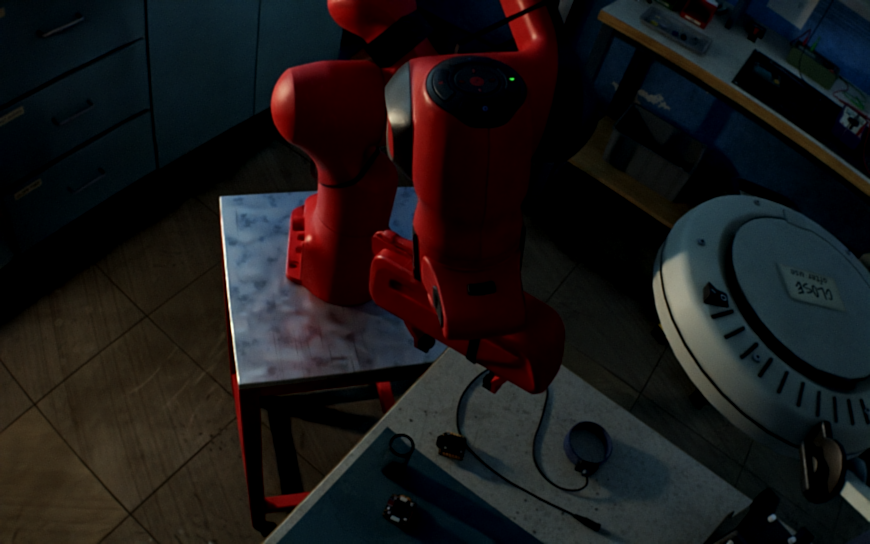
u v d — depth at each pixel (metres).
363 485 0.739
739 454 1.841
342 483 0.735
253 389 0.905
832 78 1.739
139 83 1.613
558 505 0.779
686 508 0.812
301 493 1.355
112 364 1.569
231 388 1.618
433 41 2.899
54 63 1.322
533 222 2.271
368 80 0.748
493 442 0.817
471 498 0.759
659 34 1.650
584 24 2.425
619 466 0.833
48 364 1.515
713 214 0.422
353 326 0.992
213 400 1.584
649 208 2.204
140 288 1.735
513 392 0.871
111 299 1.687
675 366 2.005
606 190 2.490
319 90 0.728
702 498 0.827
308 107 0.728
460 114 0.417
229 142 2.186
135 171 1.810
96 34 1.382
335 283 0.985
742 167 2.368
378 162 0.874
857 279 0.411
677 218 2.210
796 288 0.381
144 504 1.369
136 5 1.434
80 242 1.778
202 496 1.421
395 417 0.808
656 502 0.809
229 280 0.991
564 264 2.176
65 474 1.355
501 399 0.860
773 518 0.705
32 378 1.477
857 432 0.334
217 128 2.025
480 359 0.600
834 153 1.501
